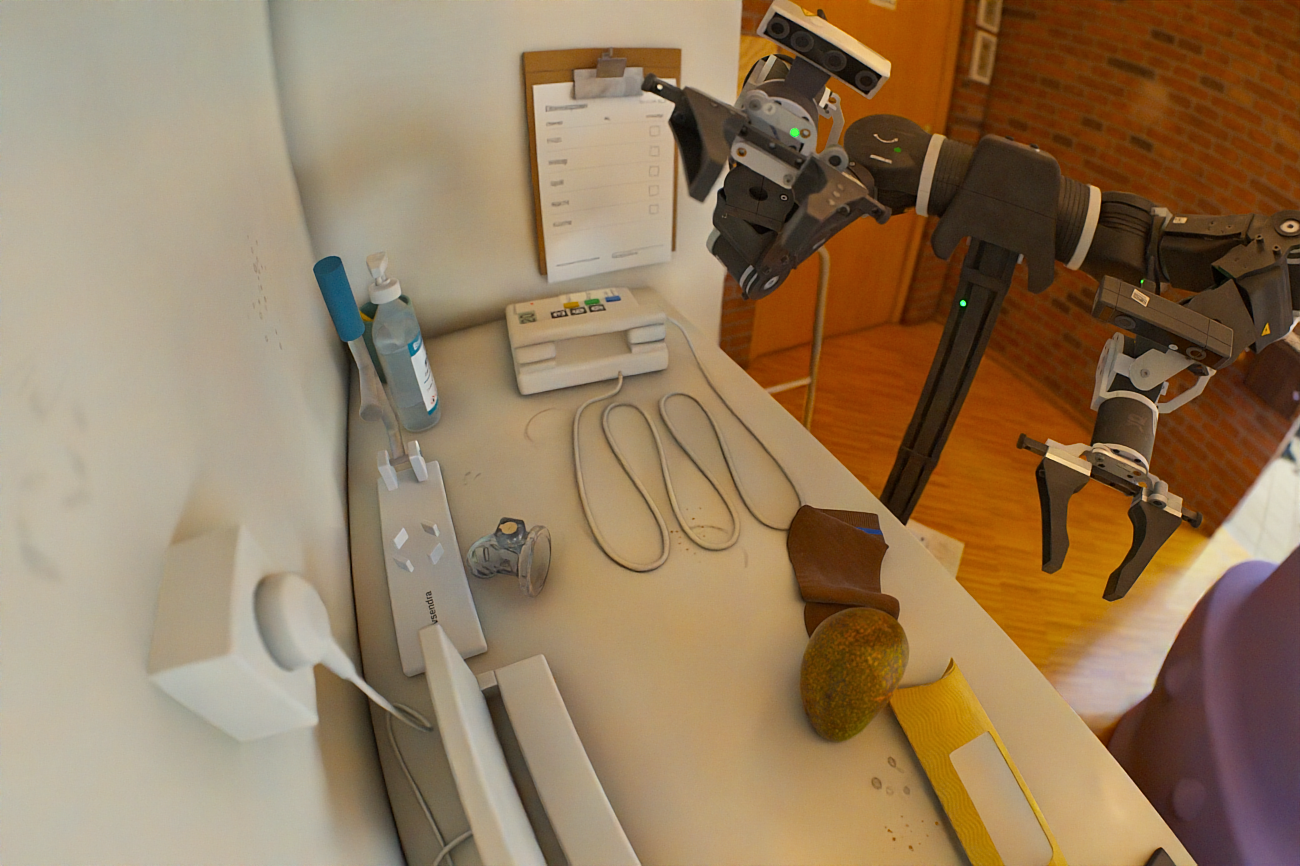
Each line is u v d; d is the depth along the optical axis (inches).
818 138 70.51
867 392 86.15
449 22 18.79
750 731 12.92
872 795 11.24
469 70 20.84
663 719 13.20
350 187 21.52
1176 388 60.98
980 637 14.81
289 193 18.37
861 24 60.16
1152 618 48.98
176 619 5.09
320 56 16.77
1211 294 10.26
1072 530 61.92
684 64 25.43
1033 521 63.57
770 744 12.61
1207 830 15.76
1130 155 55.79
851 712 11.44
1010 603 53.63
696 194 9.64
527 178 25.93
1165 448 65.03
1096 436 12.89
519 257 28.60
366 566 16.52
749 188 16.92
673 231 31.85
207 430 8.52
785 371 90.14
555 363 23.61
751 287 21.19
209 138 9.50
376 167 21.61
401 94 19.99
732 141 11.16
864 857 9.93
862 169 20.25
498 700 12.91
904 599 16.16
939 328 106.28
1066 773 10.72
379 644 14.28
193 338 8.46
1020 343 89.84
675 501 19.31
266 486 11.19
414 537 17.12
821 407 82.49
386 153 21.45
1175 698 25.72
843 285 92.74
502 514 18.77
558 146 25.18
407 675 13.37
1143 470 11.36
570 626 15.40
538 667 13.12
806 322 94.12
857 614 12.43
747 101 10.99
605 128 25.67
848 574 16.92
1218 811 15.59
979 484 69.38
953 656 14.38
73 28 2.72
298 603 6.42
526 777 11.30
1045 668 46.41
